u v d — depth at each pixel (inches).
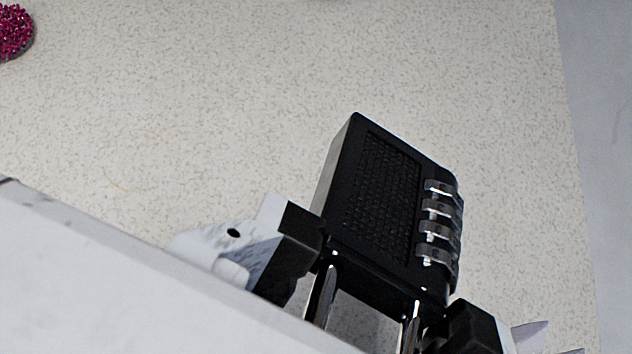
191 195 9.48
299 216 3.68
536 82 9.55
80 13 10.08
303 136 9.55
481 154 9.40
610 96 11.49
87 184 9.58
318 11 9.89
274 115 9.62
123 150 9.64
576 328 8.92
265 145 9.55
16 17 9.88
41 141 9.73
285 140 9.55
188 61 9.82
